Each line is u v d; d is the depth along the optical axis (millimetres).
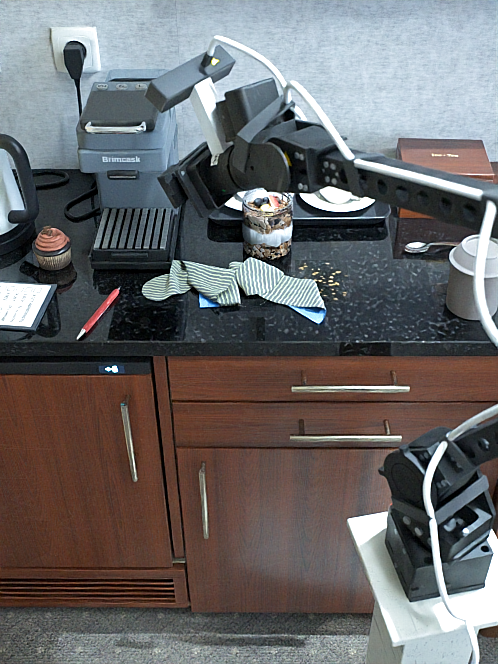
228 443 1400
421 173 768
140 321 1271
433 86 1531
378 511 1515
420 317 1274
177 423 1370
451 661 1078
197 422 1368
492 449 816
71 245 1433
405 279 1350
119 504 1508
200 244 1433
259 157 898
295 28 1464
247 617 1832
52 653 1769
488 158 1475
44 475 1458
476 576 967
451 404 1336
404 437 1387
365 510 1513
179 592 1690
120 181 1405
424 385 1310
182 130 1592
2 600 1724
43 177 1616
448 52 1489
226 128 955
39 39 1480
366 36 1472
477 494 927
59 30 1458
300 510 1515
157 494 1489
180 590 1685
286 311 1287
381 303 1302
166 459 1432
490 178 1434
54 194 1566
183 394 1327
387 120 1575
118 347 1241
